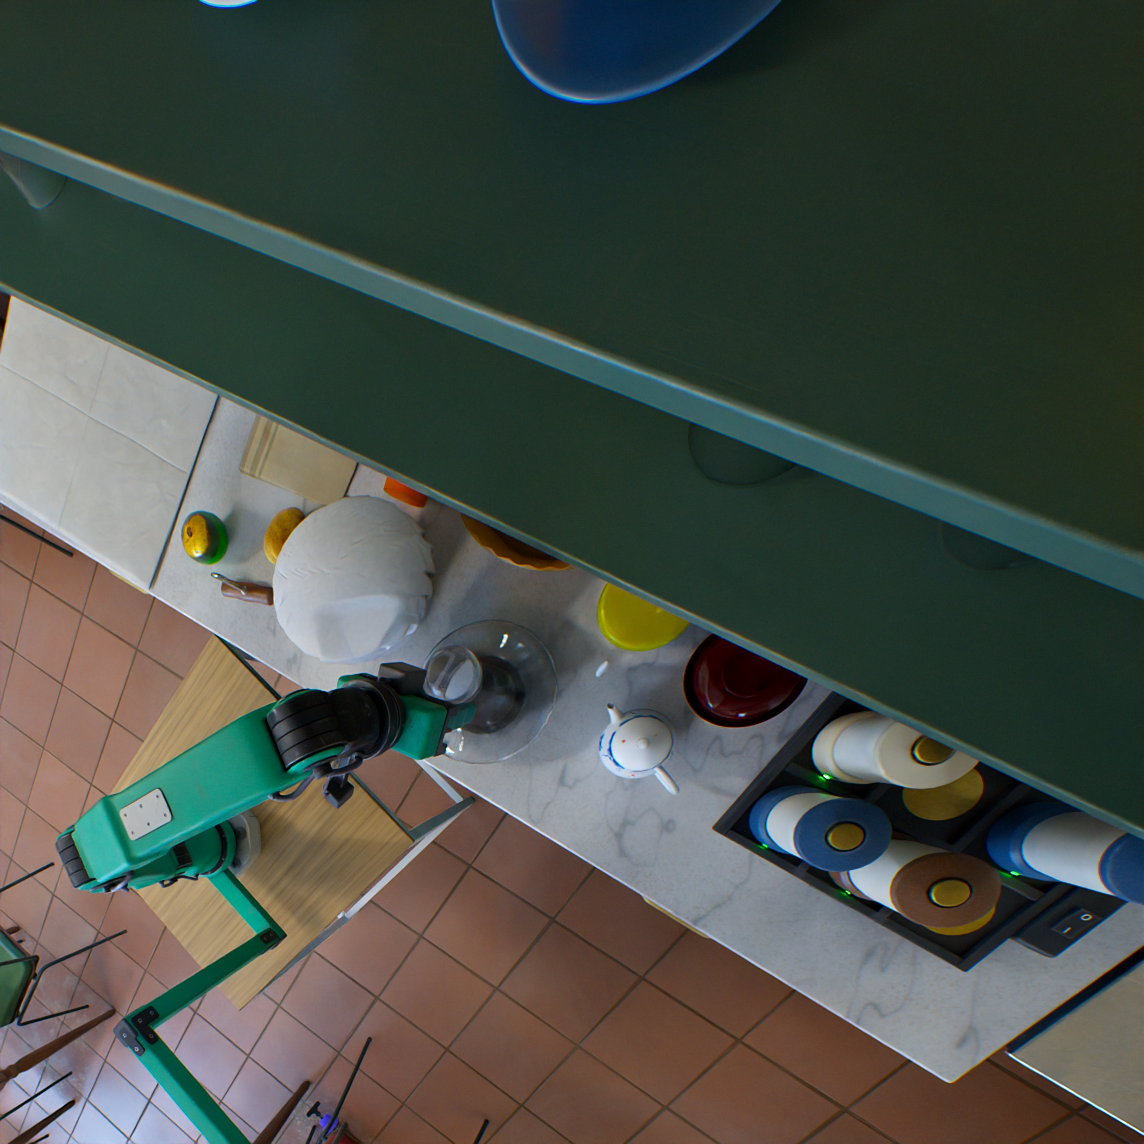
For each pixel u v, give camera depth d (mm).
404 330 497
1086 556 188
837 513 410
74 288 617
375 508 734
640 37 193
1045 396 180
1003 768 408
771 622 437
